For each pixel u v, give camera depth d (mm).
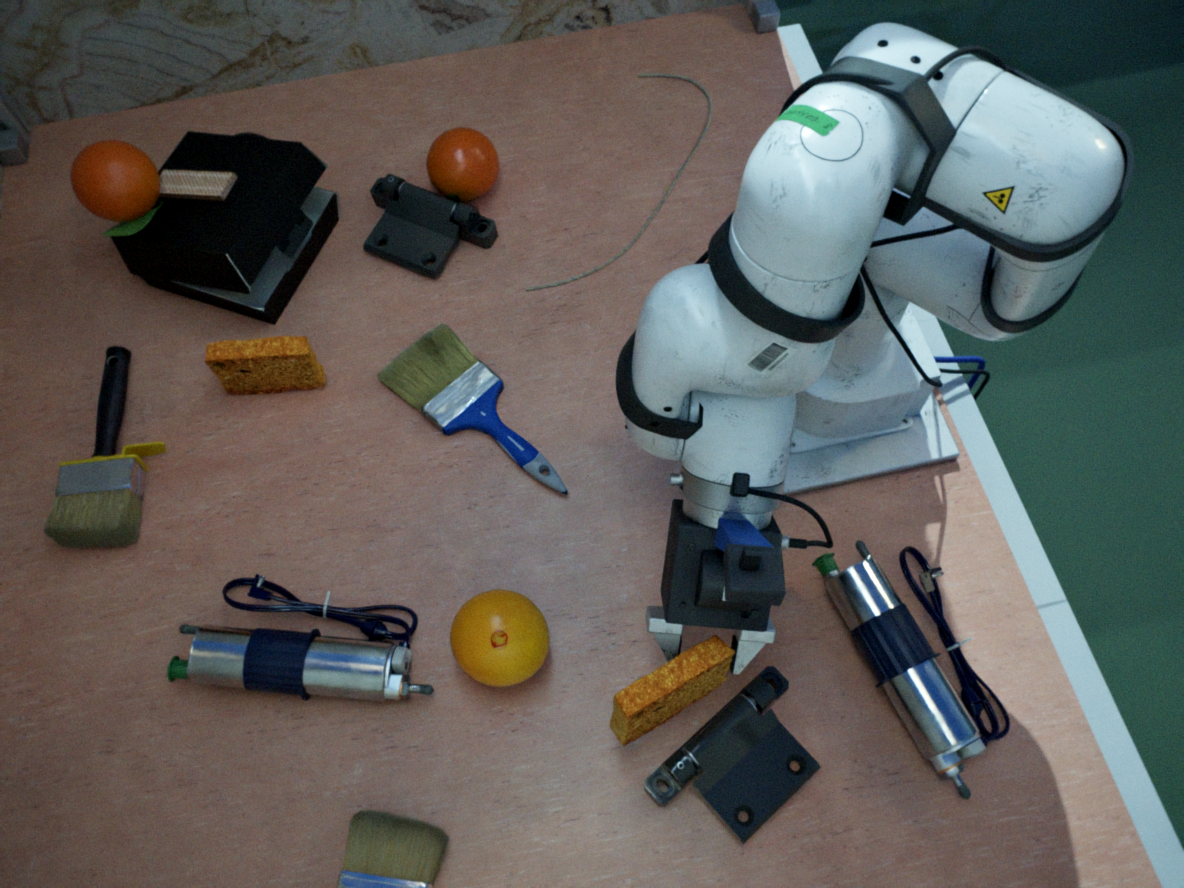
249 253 960
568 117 1164
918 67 528
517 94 1183
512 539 924
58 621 896
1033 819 805
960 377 998
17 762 840
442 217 1057
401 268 1069
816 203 501
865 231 519
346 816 816
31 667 877
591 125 1158
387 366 998
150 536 932
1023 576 901
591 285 1054
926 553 910
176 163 1031
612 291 1050
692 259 1067
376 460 964
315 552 922
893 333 785
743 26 1228
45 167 1144
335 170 1134
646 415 668
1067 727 837
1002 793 814
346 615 878
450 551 920
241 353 942
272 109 1179
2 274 1075
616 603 894
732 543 635
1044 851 794
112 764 838
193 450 973
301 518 938
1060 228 521
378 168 1134
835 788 818
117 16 1076
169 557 922
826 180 498
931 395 972
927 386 910
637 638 879
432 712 853
